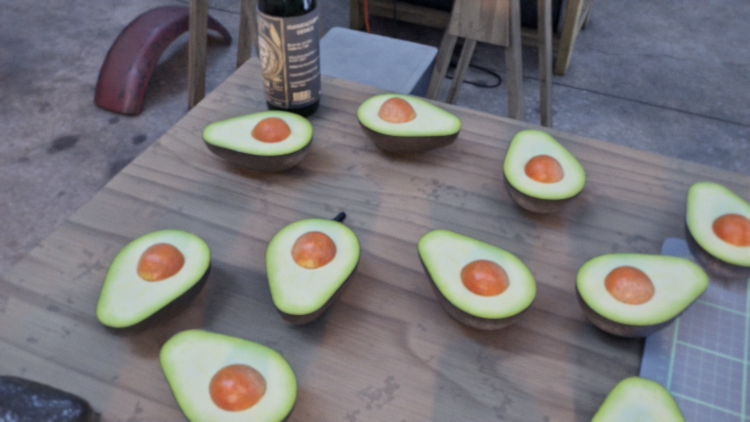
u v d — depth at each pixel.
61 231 0.635
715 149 2.232
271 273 0.547
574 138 0.757
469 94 2.447
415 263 0.613
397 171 0.709
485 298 0.532
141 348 0.540
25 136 2.215
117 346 0.541
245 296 0.581
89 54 2.603
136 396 0.508
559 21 2.519
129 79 2.275
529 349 0.546
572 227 0.652
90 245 0.622
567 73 2.565
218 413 0.454
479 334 0.556
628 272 0.534
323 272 0.549
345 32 2.250
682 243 0.634
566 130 2.295
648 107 2.406
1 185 2.035
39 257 0.610
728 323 0.565
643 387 0.471
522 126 0.772
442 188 0.690
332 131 0.759
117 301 0.523
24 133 2.227
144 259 0.541
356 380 0.522
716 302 0.582
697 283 0.547
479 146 0.743
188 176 0.697
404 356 0.539
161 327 0.555
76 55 2.596
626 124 2.327
